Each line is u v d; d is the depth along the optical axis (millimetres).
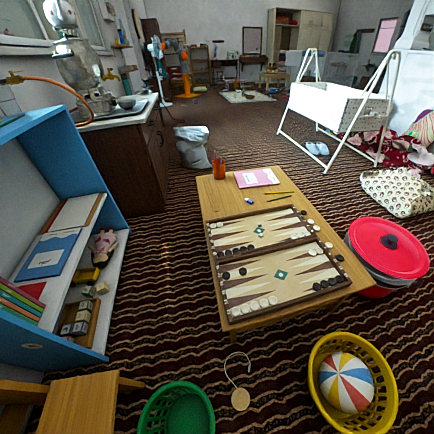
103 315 735
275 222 766
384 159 1819
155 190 1183
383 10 4352
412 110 2036
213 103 3945
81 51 790
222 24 5477
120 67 2038
